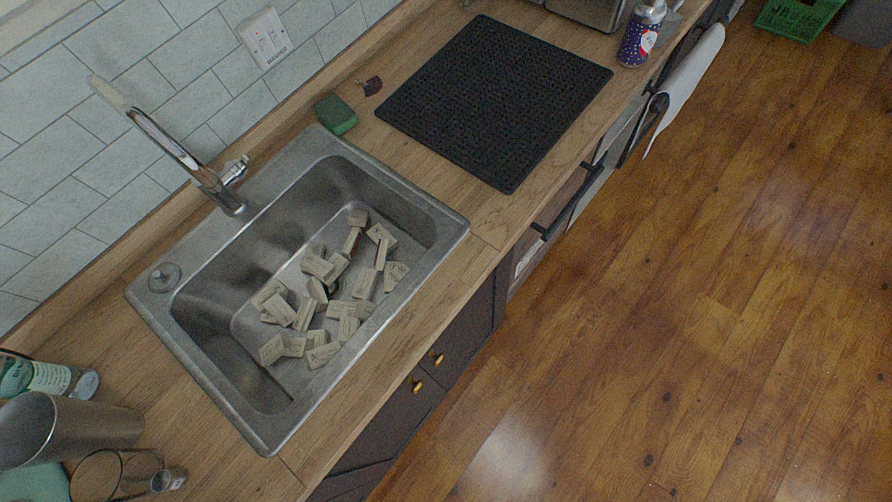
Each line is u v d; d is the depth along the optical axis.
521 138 0.858
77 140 0.638
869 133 1.832
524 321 1.621
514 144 0.848
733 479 1.333
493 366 1.559
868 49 2.036
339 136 0.909
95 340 0.758
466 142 0.860
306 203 0.931
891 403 1.380
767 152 1.841
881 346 1.458
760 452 1.357
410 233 0.972
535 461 1.410
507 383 1.528
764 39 2.131
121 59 0.624
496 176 0.824
